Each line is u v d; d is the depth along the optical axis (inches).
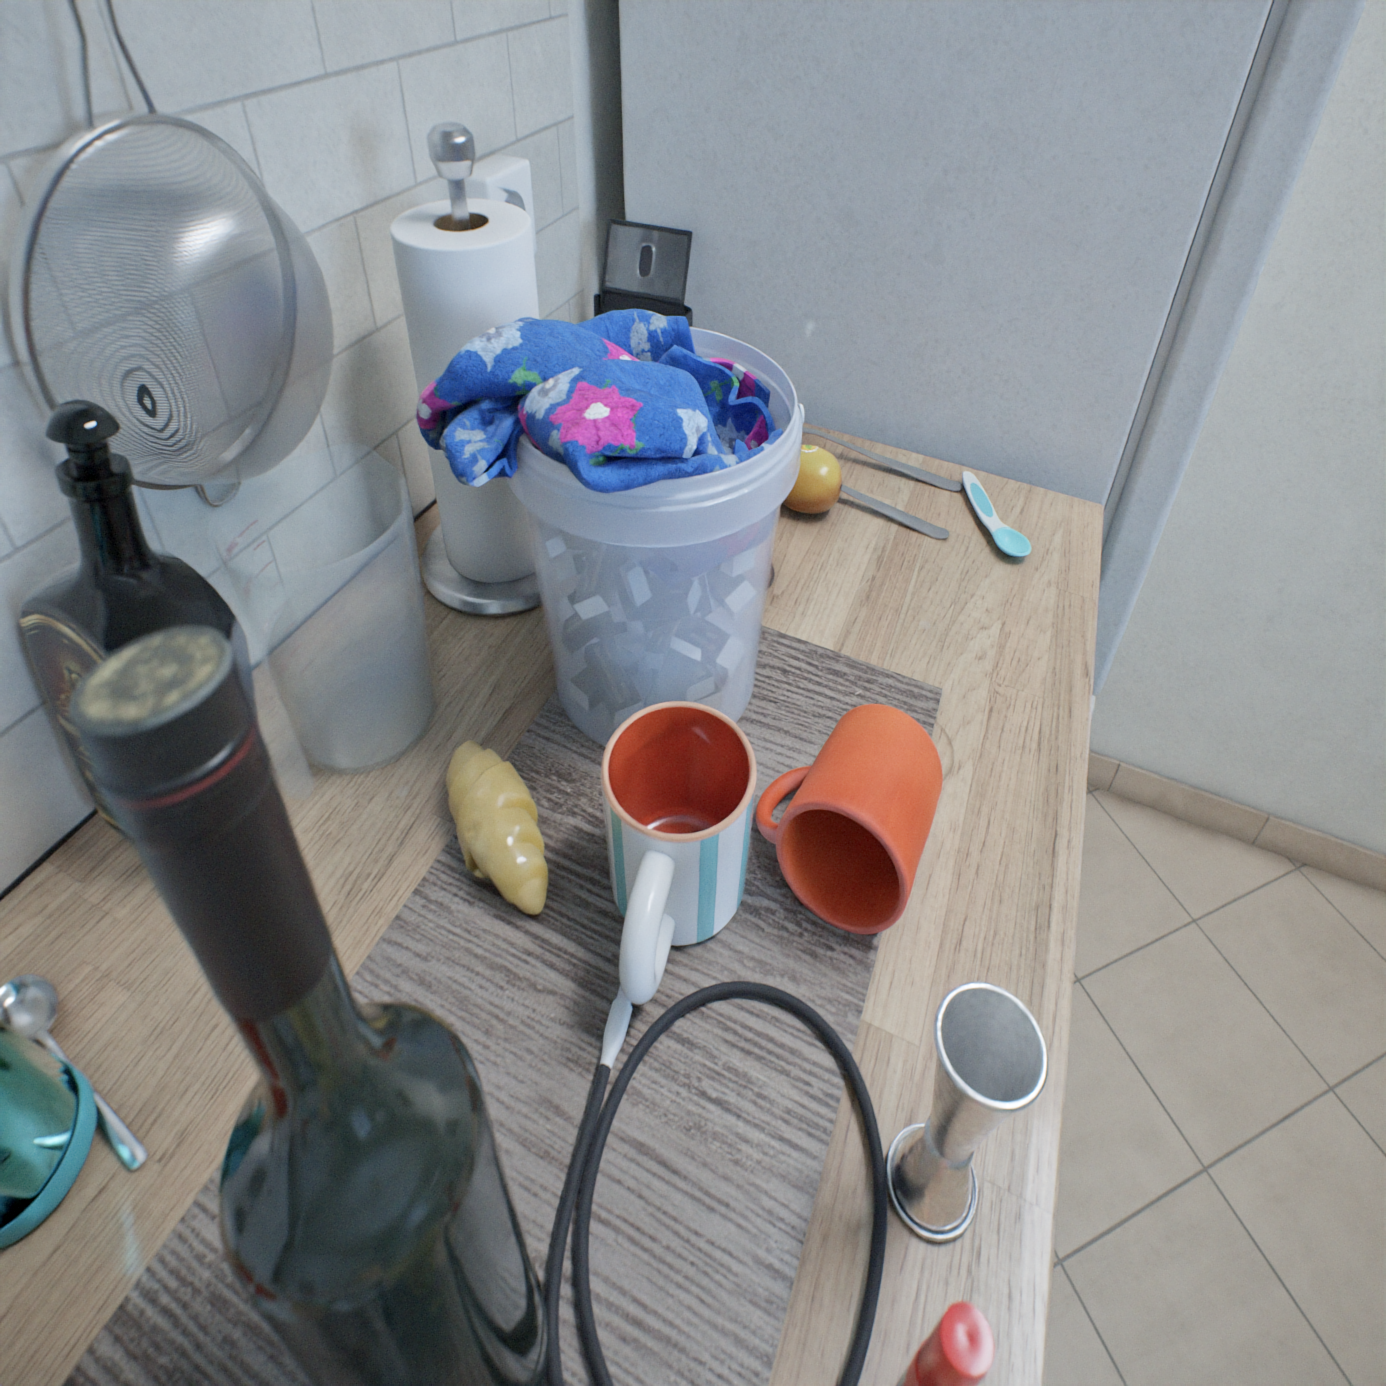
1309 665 59.03
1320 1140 52.21
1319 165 45.10
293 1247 8.43
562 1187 15.09
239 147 20.10
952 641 26.20
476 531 25.47
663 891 16.06
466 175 21.36
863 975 18.19
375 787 21.42
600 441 15.75
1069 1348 44.42
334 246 23.50
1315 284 47.82
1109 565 34.53
